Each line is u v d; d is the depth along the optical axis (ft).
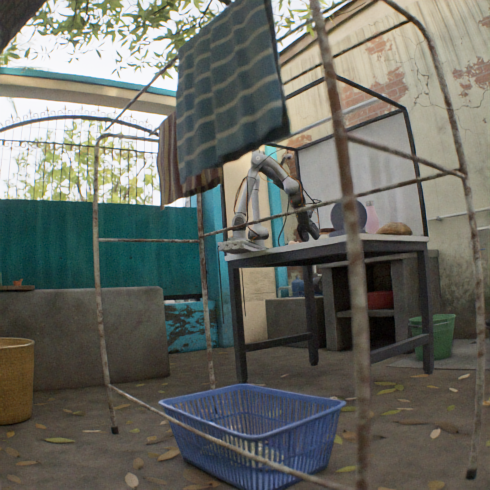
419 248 6.232
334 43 11.806
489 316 8.140
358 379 1.667
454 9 8.347
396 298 8.365
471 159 8.538
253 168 6.929
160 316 7.996
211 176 3.910
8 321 6.136
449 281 9.048
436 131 9.263
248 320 12.544
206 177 4.050
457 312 8.829
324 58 1.830
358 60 11.103
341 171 1.768
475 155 8.445
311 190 8.580
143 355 7.641
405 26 9.669
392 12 9.949
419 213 6.616
